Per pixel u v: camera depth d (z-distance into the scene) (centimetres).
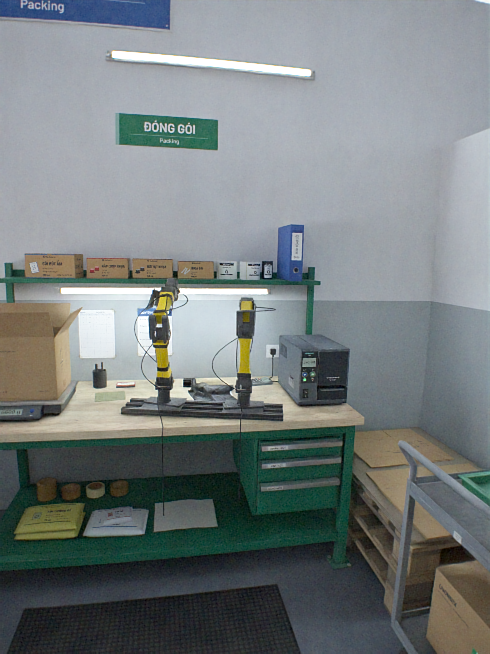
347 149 268.4
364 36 259.3
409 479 152.5
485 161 240.2
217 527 222.1
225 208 260.2
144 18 234.0
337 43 257.0
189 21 239.7
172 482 267.0
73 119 236.7
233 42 246.0
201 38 242.4
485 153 240.0
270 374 282.0
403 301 291.8
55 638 170.9
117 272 233.1
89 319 255.4
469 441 256.6
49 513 214.3
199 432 193.6
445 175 277.0
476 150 247.2
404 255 286.7
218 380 267.3
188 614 187.1
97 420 196.4
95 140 240.7
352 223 276.5
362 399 297.4
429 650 148.4
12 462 259.7
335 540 219.8
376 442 270.3
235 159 256.8
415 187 280.8
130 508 226.4
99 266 230.6
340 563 222.7
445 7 265.7
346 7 254.5
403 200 280.6
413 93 270.7
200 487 261.9
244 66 244.0
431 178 281.9
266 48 249.9
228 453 285.1
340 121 264.8
